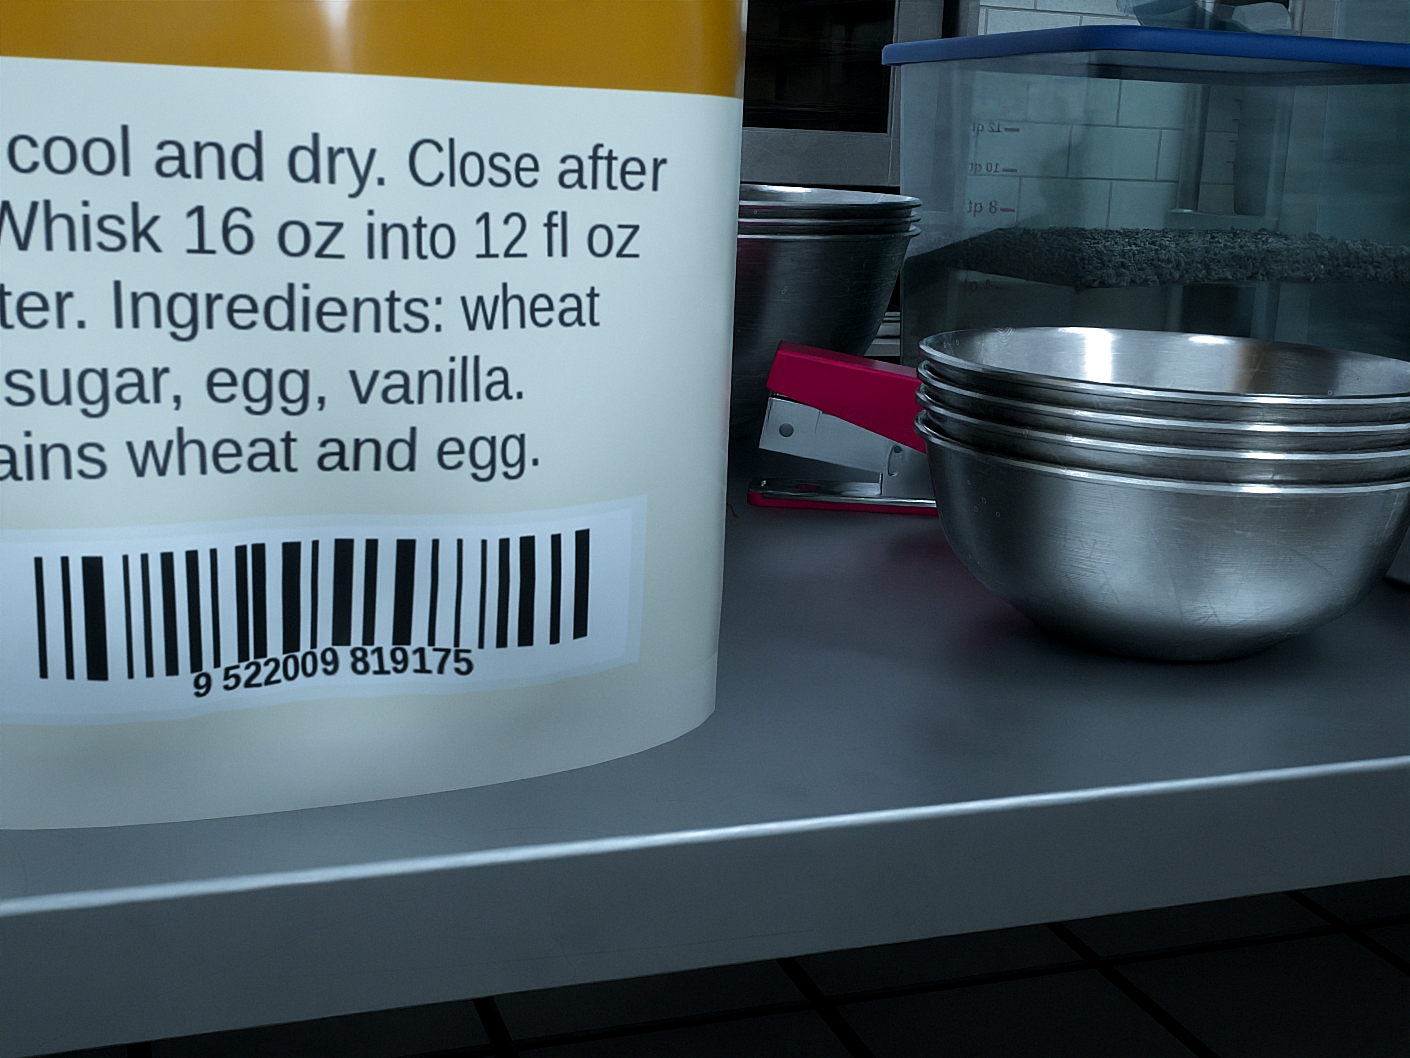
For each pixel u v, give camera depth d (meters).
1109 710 0.473
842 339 0.813
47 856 0.352
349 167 0.347
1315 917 0.918
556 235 0.380
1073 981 0.835
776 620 0.548
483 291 0.369
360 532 0.373
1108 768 0.428
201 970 0.347
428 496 0.373
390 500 0.371
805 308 0.780
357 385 0.360
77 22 0.329
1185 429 0.458
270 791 0.377
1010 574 0.508
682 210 0.393
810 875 0.391
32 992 0.336
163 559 0.355
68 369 0.344
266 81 0.342
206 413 0.355
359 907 0.355
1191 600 0.481
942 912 0.406
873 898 0.398
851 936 0.398
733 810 0.391
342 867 0.354
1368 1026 0.804
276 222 0.348
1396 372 0.549
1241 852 0.433
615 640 0.407
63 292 0.341
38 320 0.340
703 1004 0.798
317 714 0.378
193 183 0.344
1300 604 0.486
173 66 0.338
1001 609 0.572
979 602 0.580
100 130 0.336
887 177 2.447
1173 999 0.822
